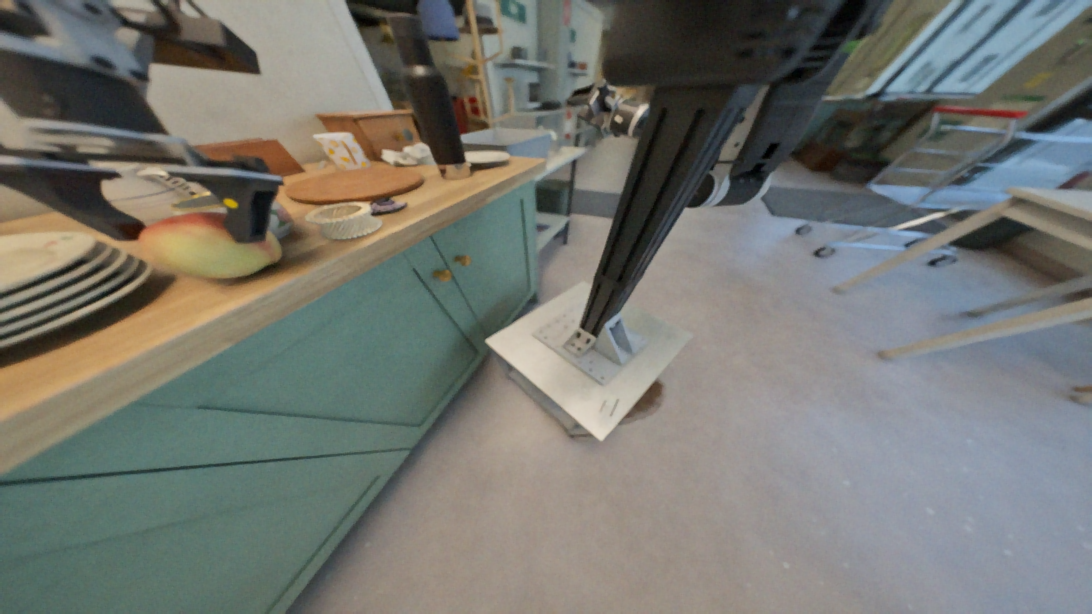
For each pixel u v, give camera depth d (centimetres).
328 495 46.5
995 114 100.8
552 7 252.1
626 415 87.6
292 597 47.6
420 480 73.7
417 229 35.3
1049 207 78.9
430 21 117.0
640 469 75.1
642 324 68.2
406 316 46.6
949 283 143.8
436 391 69.8
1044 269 150.3
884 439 80.7
